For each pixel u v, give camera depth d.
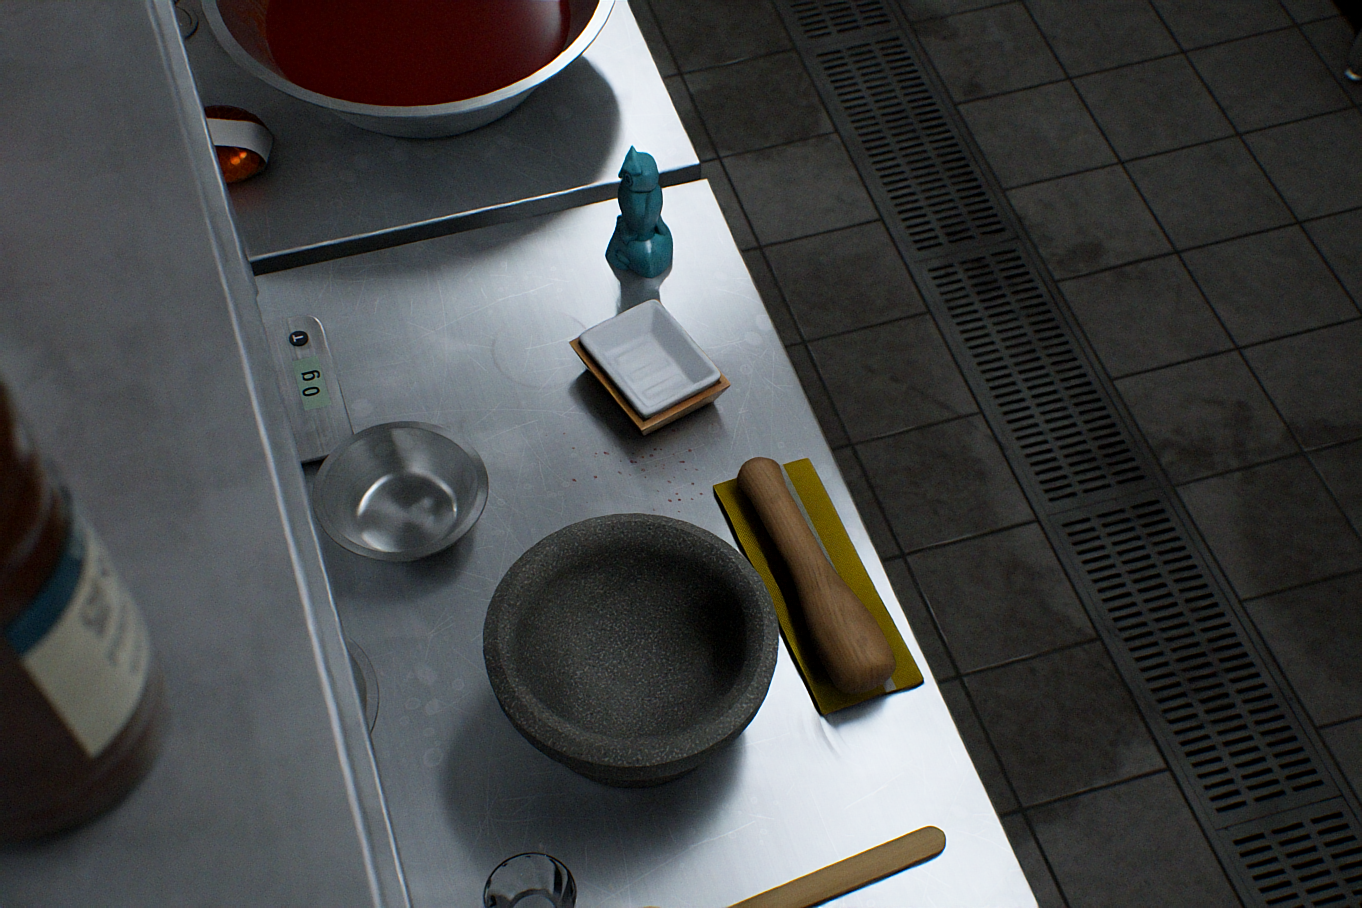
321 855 0.695
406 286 1.762
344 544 1.544
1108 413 2.713
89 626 0.619
